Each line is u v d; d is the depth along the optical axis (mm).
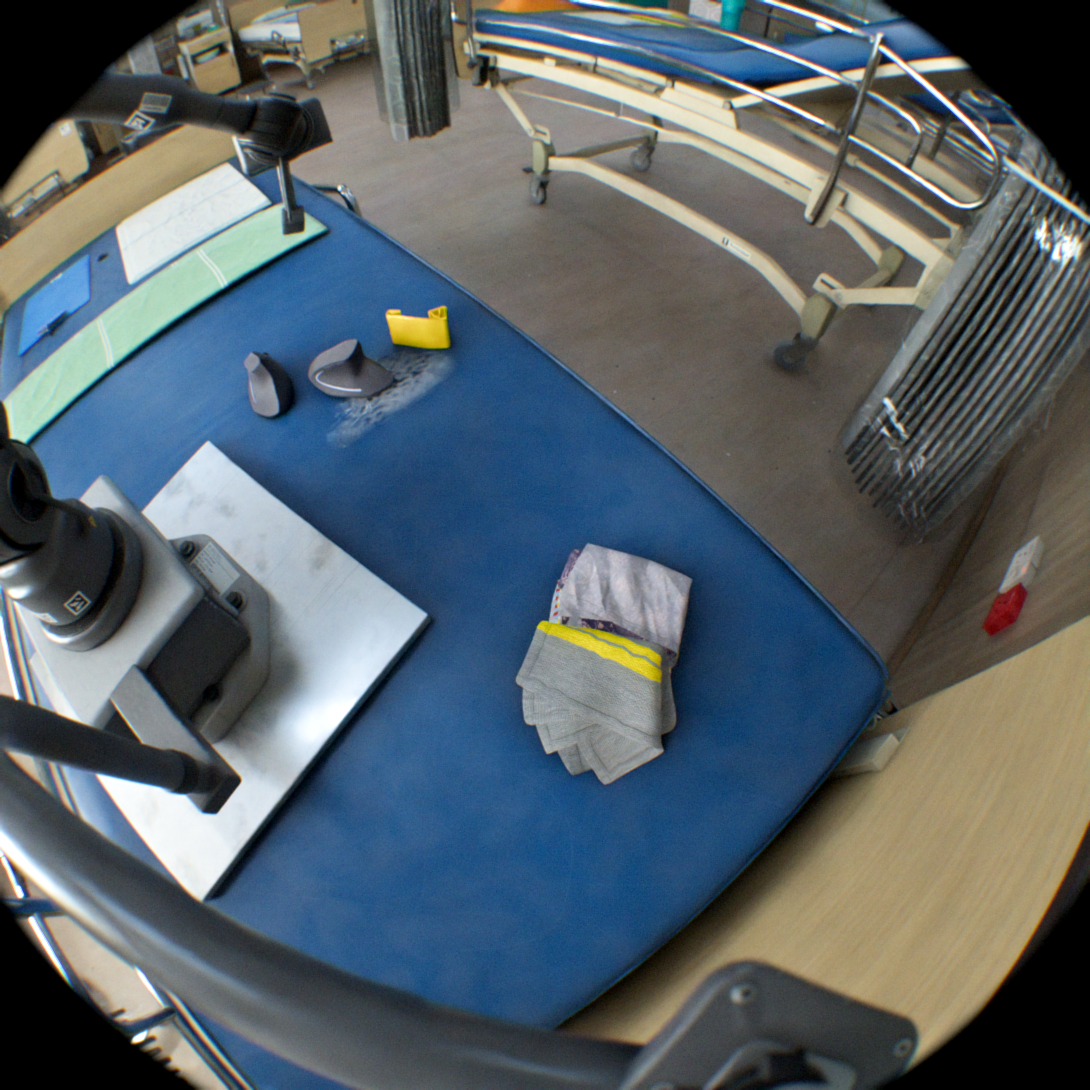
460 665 570
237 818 467
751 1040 67
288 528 616
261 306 834
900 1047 61
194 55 3321
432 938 441
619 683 514
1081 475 782
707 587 611
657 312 1877
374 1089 63
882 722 676
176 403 733
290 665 544
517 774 522
